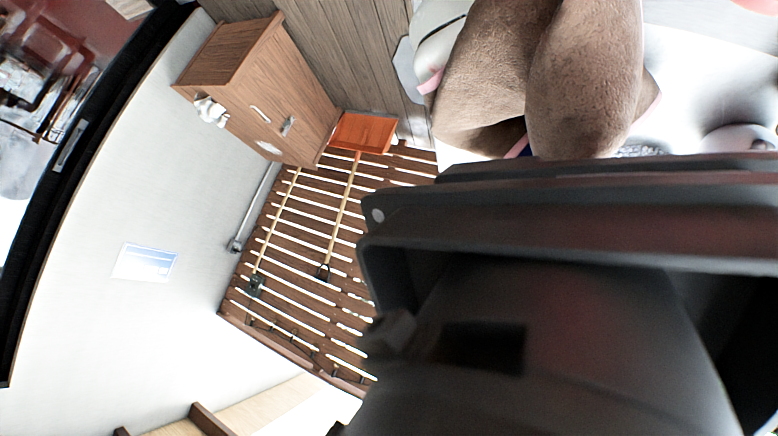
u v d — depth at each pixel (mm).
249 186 1894
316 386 3265
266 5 1080
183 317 1601
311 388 3165
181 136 1317
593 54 80
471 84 124
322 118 1650
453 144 189
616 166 52
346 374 1522
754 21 91
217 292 1842
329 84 1575
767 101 123
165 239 1381
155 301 1392
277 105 1275
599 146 87
